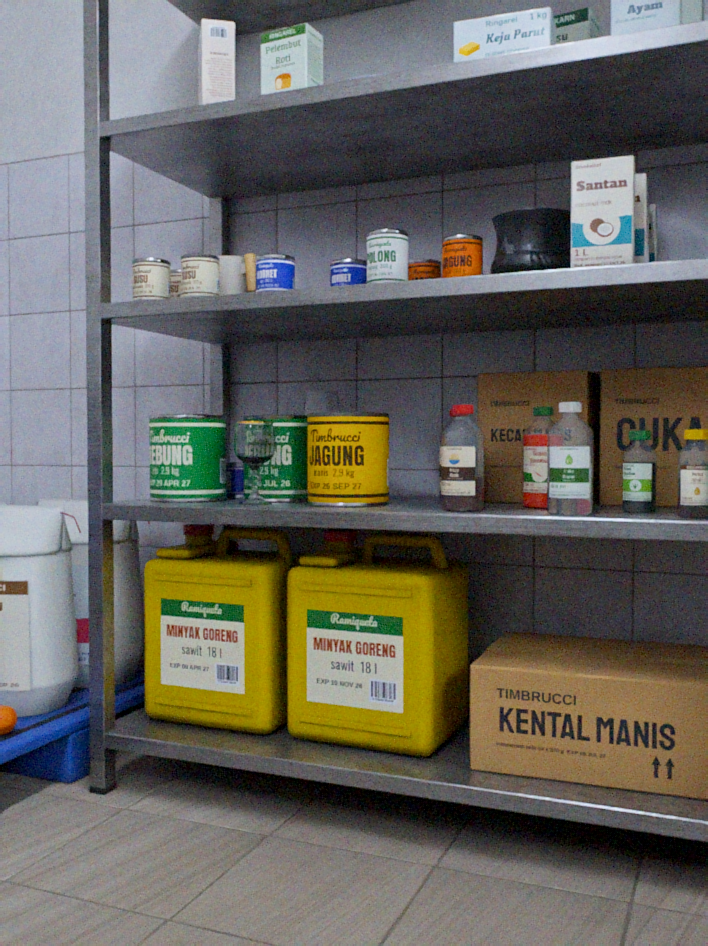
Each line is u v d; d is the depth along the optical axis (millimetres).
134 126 1673
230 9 1994
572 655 1596
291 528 2108
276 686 1726
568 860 1464
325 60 2048
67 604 1875
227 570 1726
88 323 1723
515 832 1570
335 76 2040
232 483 1869
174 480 1748
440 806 1683
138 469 2267
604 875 1413
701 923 1271
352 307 1572
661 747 1424
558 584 1875
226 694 1731
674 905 1320
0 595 1802
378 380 2015
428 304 1539
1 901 1333
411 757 1599
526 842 1530
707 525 1313
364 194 2016
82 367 2325
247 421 1672
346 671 1635
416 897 1345
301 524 1564
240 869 1433
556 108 1558
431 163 1862
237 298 1600
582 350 1844
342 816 1638
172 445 1747
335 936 1238
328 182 1997
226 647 1728
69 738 1789
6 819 1626
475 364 1930
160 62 2215
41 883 1388
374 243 1556
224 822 1612
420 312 1632
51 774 1808
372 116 1596
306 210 2071
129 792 1752
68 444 2348
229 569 1725
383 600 1602
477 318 1710
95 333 1717
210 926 1264
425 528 1478
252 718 1709
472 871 1426
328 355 2060
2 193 2410
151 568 1795
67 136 2328
